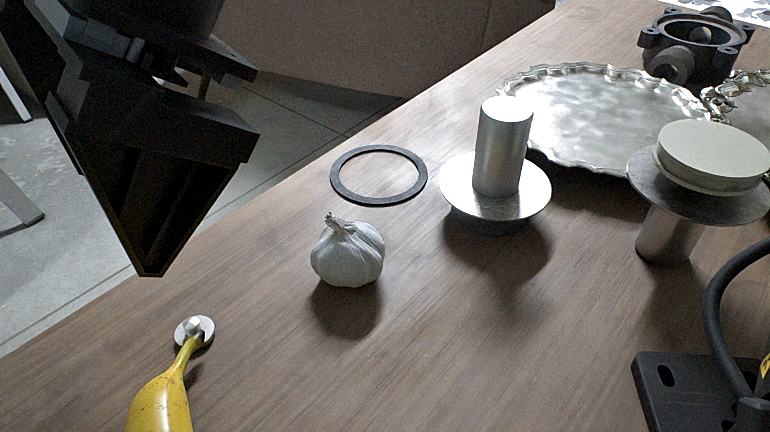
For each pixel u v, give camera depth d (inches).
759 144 12.26
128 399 11.38
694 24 23.21
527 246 14.84
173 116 7.19
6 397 11.43
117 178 8.07
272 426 10.91
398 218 15.77
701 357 11.63
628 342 12.41
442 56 63.99
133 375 11.82
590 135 17.80
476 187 14.92
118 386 11.62
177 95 7.83
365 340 12.49
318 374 11.81
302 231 15.36
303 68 72.12
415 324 12.83
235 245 14.94
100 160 7.75
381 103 87.85
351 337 12.56
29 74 9.83
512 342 12.43
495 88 21.85
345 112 85.70
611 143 17.43
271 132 81.28
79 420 11.03
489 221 14.79
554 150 17.14
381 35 63.45
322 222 15.65
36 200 69.15
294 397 11.39
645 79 20.33
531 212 14.27
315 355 12.19
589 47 24.83
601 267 14.22
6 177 60.69
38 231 64.64
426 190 16.77
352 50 66.78
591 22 27.13
